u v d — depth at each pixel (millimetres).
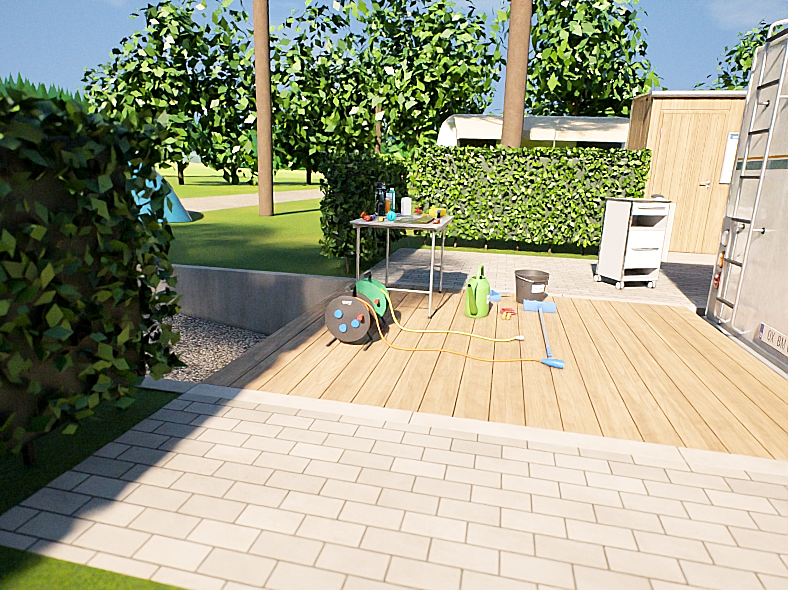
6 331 1499
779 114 3313
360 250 5242
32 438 1620
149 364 2080
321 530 1518
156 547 1430
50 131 1526
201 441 1989
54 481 1712
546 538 1512
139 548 1425
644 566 1414
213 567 1365
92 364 1810
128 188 1835
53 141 1607
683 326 3762
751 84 3742
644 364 2963
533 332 3509
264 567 1370
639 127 7934
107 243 1806
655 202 4788
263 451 1932
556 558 1434
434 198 7198
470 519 1586
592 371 2832
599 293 4761
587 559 1434
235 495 1668
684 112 7220
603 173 6616
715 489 1779
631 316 3994
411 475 1807
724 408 2418
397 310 3964
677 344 3344
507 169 6884
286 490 1702
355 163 5094
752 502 1712
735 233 3772
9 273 1461
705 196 7403
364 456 1919
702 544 1507
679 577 1379
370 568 1378
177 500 1634
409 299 4320
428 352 3055
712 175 7321
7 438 1521
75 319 1662
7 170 1448
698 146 7278
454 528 1543
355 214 5169
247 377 2610
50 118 1502
